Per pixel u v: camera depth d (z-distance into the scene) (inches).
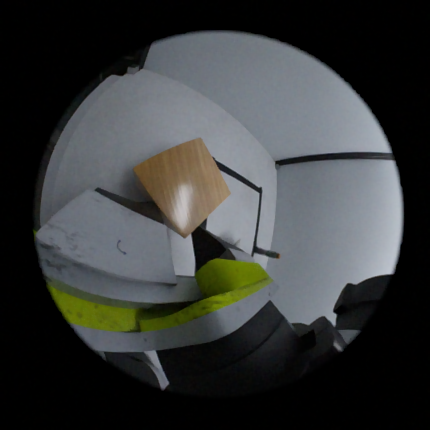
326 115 4.08
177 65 2.59
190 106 5.71
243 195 10.37
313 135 7.55
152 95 3.63
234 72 3.48
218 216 8.43
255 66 2.56
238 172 9.71
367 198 4.90
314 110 4.42
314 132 7.05
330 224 9.50
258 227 12.82
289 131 8.78
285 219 15.19
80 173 2.24
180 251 6.51
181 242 6.54
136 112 3.46
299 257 12.42
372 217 4.23
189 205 3.63
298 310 9.70
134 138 3.94
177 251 6.37
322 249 9.92
